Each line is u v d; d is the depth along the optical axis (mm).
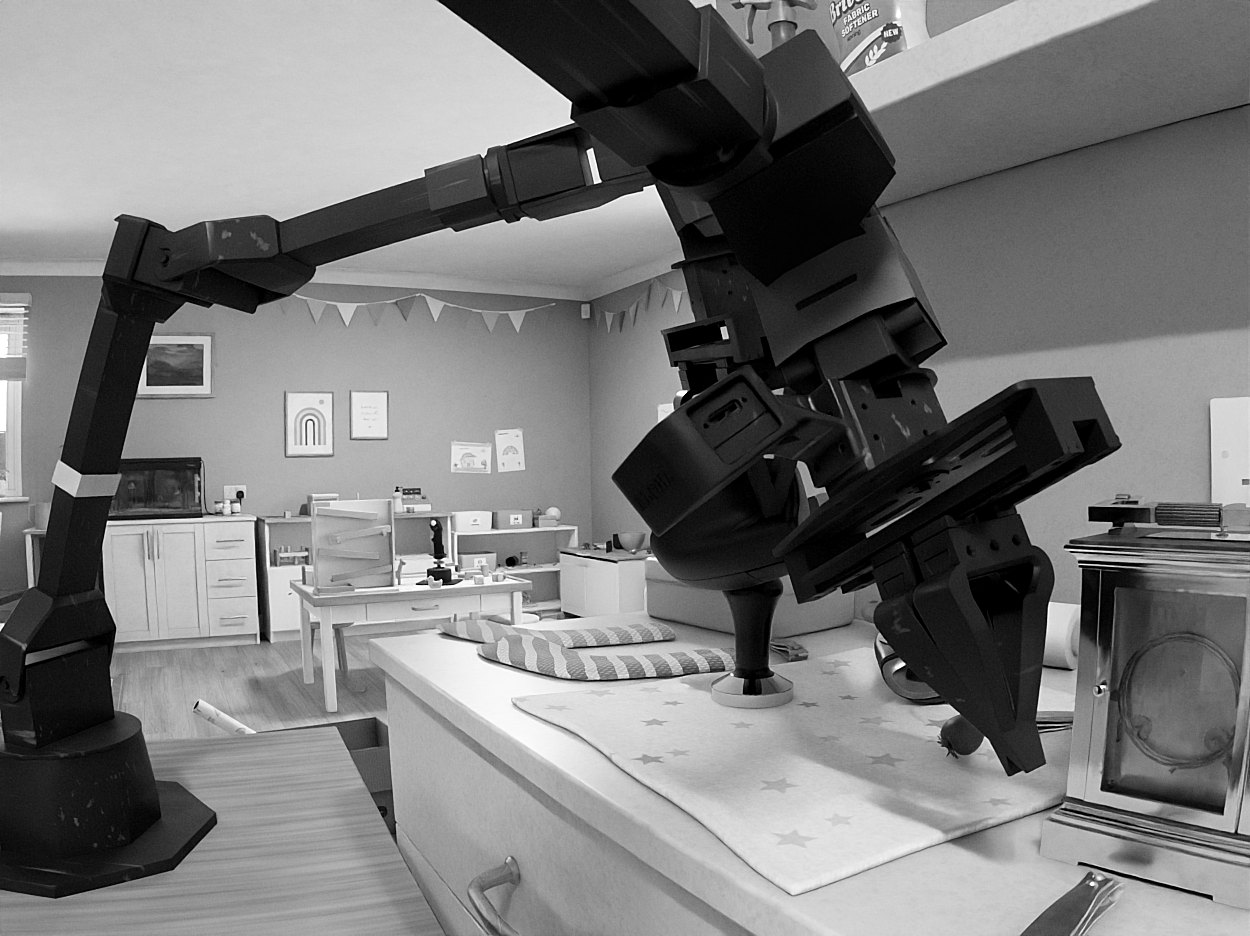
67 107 2573
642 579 5300
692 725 521
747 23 850
